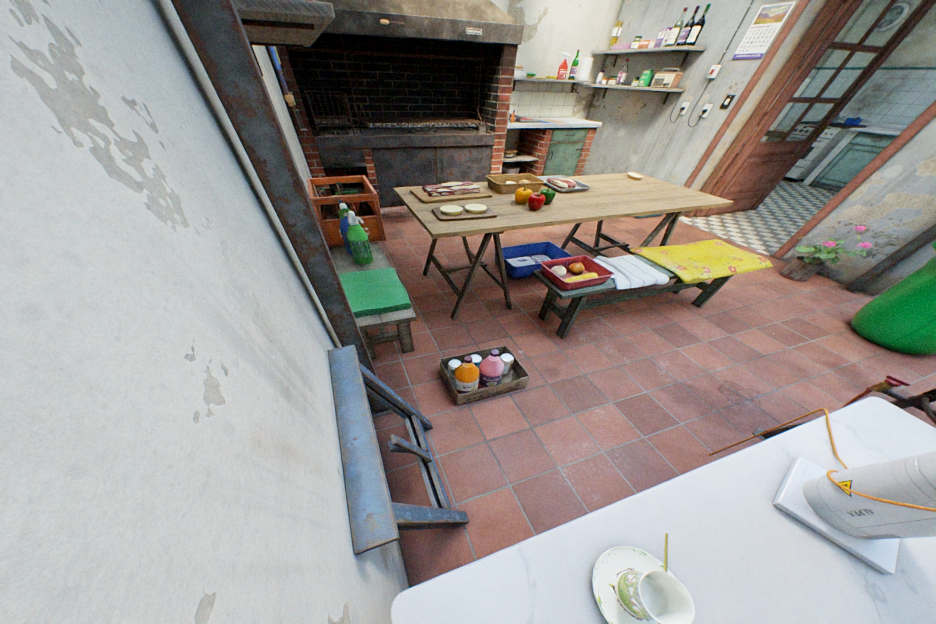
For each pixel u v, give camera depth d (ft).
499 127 10.174
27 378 0.383
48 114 0.539
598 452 4.041
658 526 1.483
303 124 8.477
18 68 0.509
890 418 2.011
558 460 3.941
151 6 1.154
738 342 5.849
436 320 6.107
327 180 5.829
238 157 1.705
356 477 1.770
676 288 6.405
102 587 0.392
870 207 6.952
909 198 6.447
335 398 2.192
